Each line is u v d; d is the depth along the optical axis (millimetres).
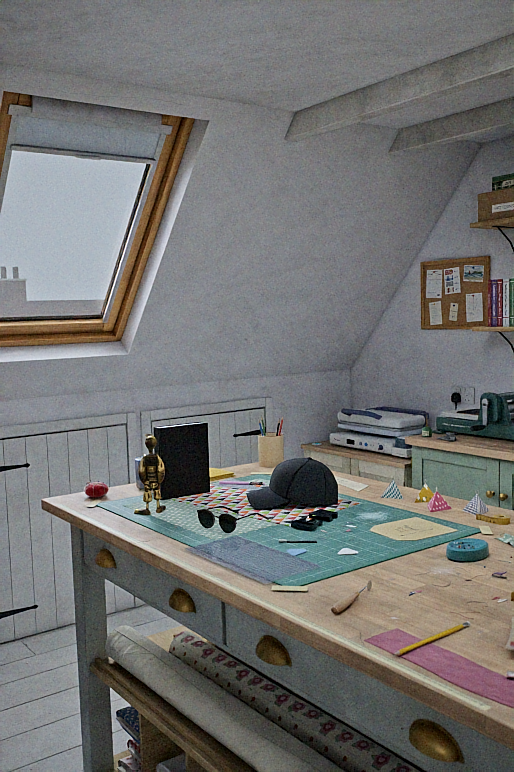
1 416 3432
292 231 3564
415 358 4243
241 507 2115
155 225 3266
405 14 2095
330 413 4588
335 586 1507
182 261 3362
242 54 2380
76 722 2793
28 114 2678
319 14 2077
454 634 1270
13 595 3498
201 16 2066
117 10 2009
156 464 2076
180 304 3547
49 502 2264
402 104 2658
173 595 1732
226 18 2086
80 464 3651
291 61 2460
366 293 4191
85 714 2242
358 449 4082
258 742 1630
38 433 3523
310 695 1384
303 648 1390
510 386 3763
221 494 2274
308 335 4206
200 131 2970
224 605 1608
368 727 1265
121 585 2007
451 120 3204
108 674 2140
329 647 1270
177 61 2428
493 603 1397
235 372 4122
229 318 3785
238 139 3043
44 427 3536
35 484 3527
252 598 1455
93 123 2822
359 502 2131
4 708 2909
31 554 3537
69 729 2747
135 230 3269
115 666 2188
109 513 2117
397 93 2645
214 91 2767
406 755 1209
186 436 2252
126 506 2175
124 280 3442
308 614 1372
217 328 3794
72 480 3632
